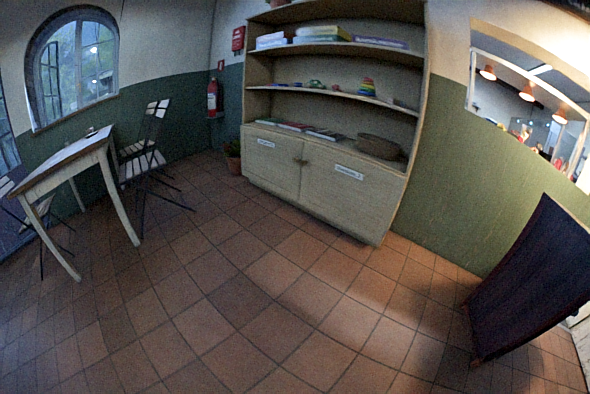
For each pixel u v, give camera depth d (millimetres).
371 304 787
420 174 965
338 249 1111
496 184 582
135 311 587
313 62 1081
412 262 998
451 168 798
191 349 529
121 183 786
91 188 1200
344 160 952
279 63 1248
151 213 1247
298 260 1034
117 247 892
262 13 780
